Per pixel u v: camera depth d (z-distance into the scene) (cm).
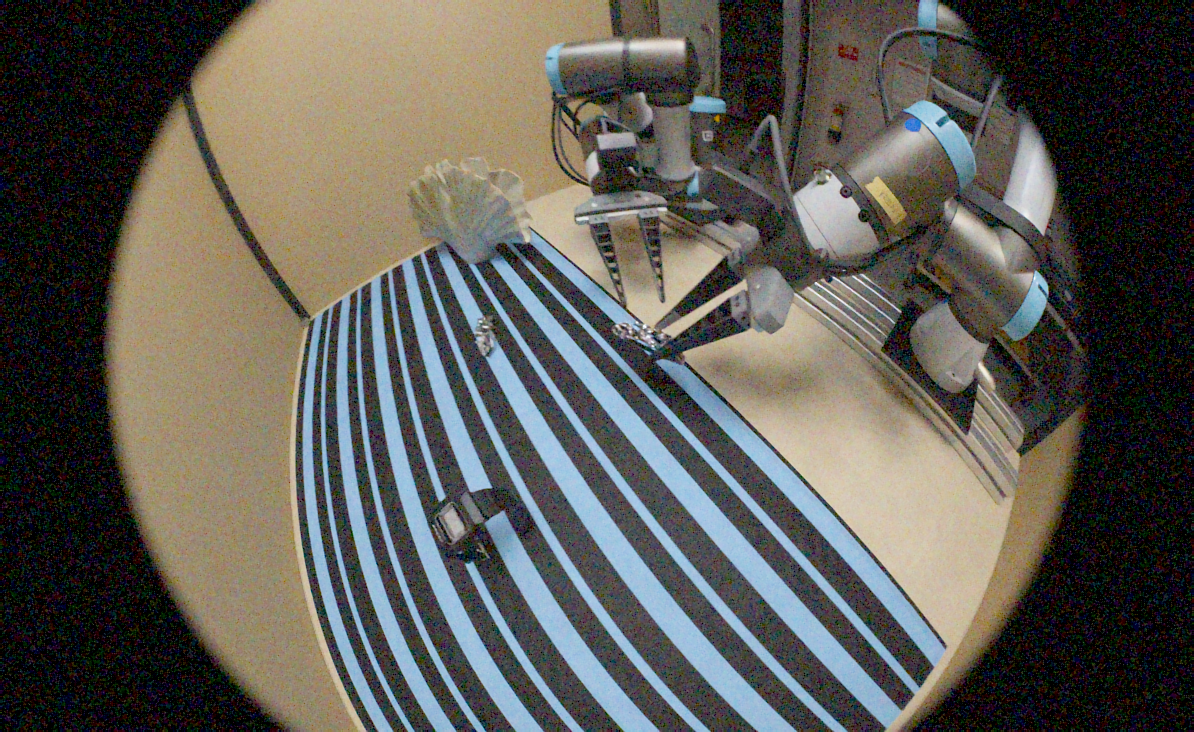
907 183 10.5
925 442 25.6
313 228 46.9
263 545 19.0
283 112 27.7
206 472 15.2
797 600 19.5
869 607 16.5
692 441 31.8
